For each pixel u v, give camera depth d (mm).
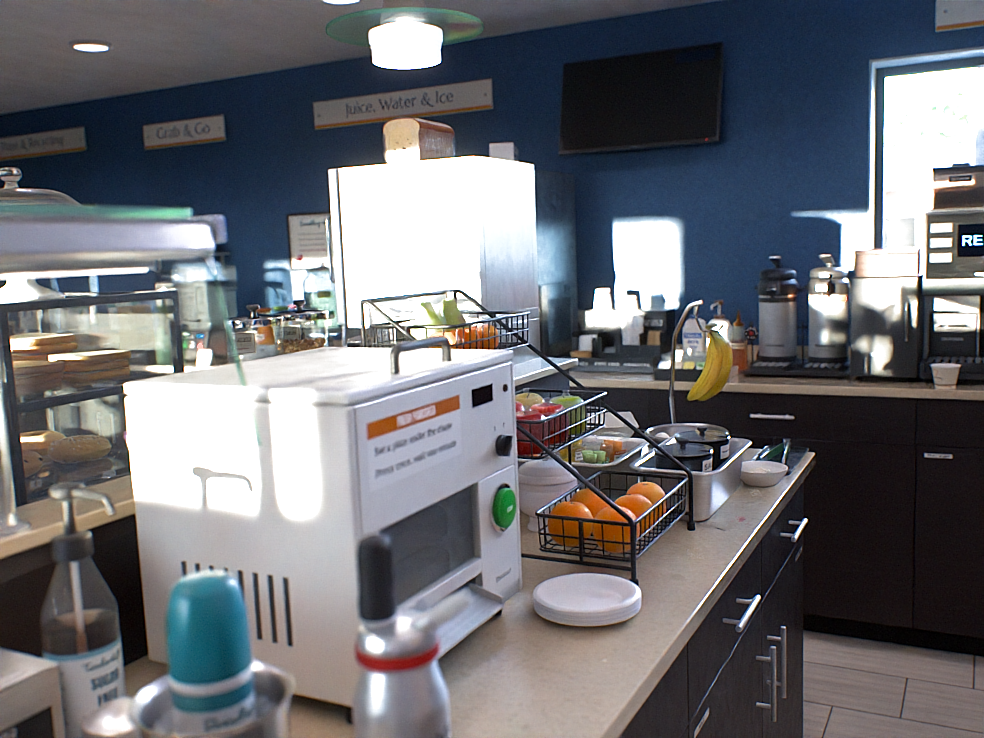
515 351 2418
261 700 825
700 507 1723
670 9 4011
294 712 1074
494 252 2301
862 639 3413
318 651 1026
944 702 2933
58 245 715
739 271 4022
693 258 4106
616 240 4258
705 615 1369
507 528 1298
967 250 3126
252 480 1038
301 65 4898
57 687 913
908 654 3277
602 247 4293
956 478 3116
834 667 3201
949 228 3148
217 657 735
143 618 1239
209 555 1084
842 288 3512
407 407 1064
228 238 5316
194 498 1083
